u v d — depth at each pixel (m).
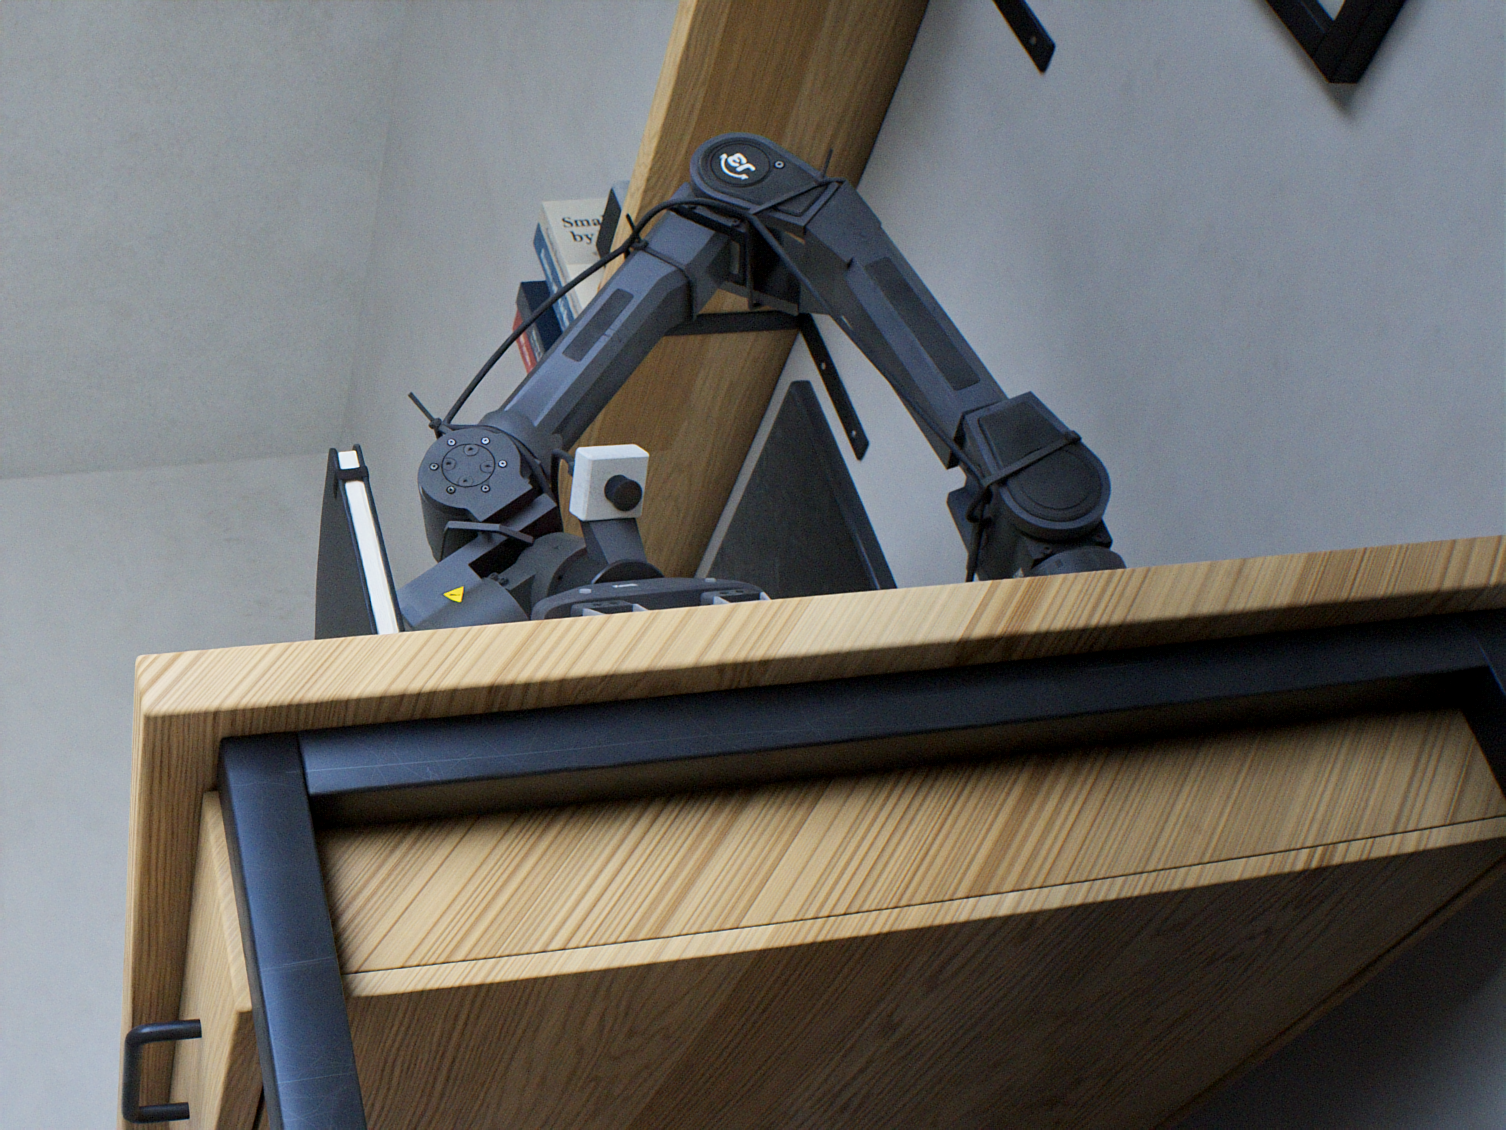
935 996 0.750
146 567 3.675
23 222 3.222
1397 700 0.716
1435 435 0.823
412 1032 0.715
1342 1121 0.925
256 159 3.136
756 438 1.730
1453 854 0.694
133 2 2.841
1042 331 1.204
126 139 3.079
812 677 0.709
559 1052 0.753
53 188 3.160
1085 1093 0.913
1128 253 1.087
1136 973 0.761
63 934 3.237
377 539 0.801
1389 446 0.860
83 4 2.837
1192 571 0.709
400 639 0.705
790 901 0.691
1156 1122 0.990
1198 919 0.715
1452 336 0.802
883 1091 0.856
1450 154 0.785
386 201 3.167
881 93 1.371
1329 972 0.802
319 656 0.702
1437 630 0.710
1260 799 0.704
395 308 3.187
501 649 0.701
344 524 0.817
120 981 3.182
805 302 1.073
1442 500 0.823
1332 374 0.901
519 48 2.327
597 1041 0.746
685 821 0.713
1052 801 0.709
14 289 3.359
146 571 3.670
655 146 1.412
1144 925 0.712
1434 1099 0.846
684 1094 0.820
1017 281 1.229
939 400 0.959
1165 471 1.074
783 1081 0.822
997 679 0.707
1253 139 0.943
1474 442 0.795
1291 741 0.718
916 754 0.709
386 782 0.693
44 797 3.392
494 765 0.695
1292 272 0.925
